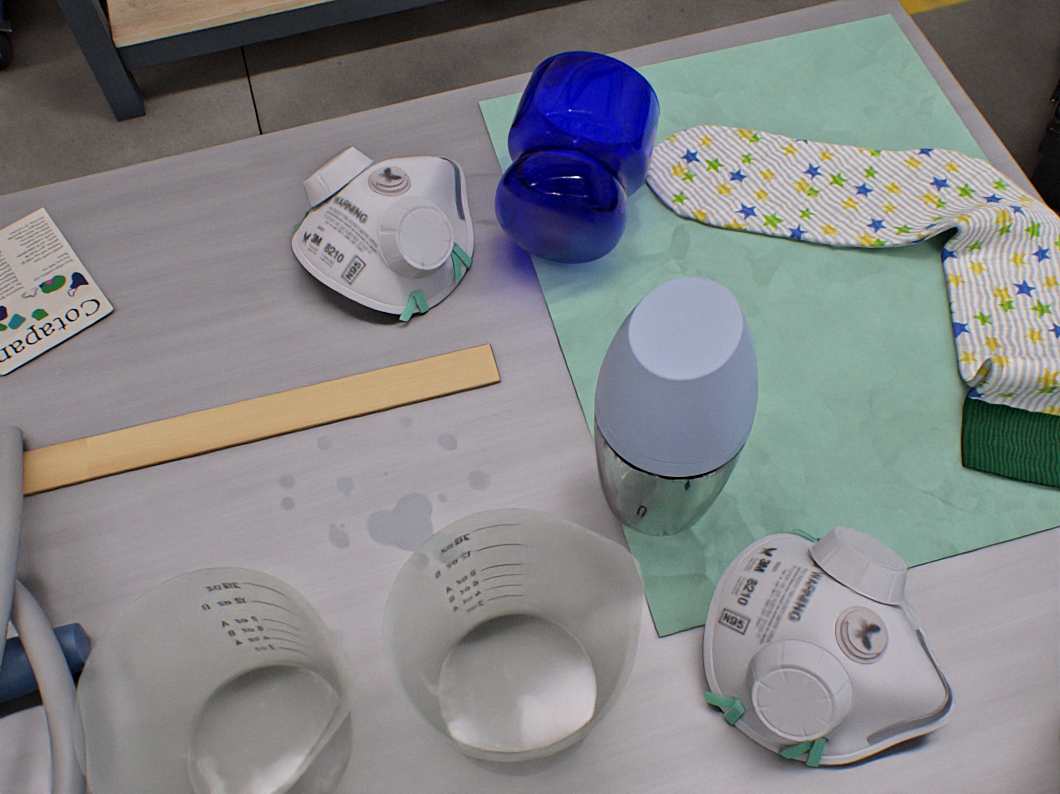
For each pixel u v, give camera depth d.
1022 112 1.744
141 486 0.545
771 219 0.616
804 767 0.465
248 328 0.594
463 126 0.670
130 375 0.580
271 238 0.627
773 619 0.453
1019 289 0.586
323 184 0.581
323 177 0.580
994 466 0.531
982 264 0.596
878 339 0.577
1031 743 0.468
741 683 0.461
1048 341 0.567
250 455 0.552
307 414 0.560
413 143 0.663
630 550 0.518
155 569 0.521
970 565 0.511
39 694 0.490
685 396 0.396
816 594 0.450
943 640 0.493
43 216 0.639
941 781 0.461
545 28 1.878
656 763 0.468
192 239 0.628
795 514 0.525
